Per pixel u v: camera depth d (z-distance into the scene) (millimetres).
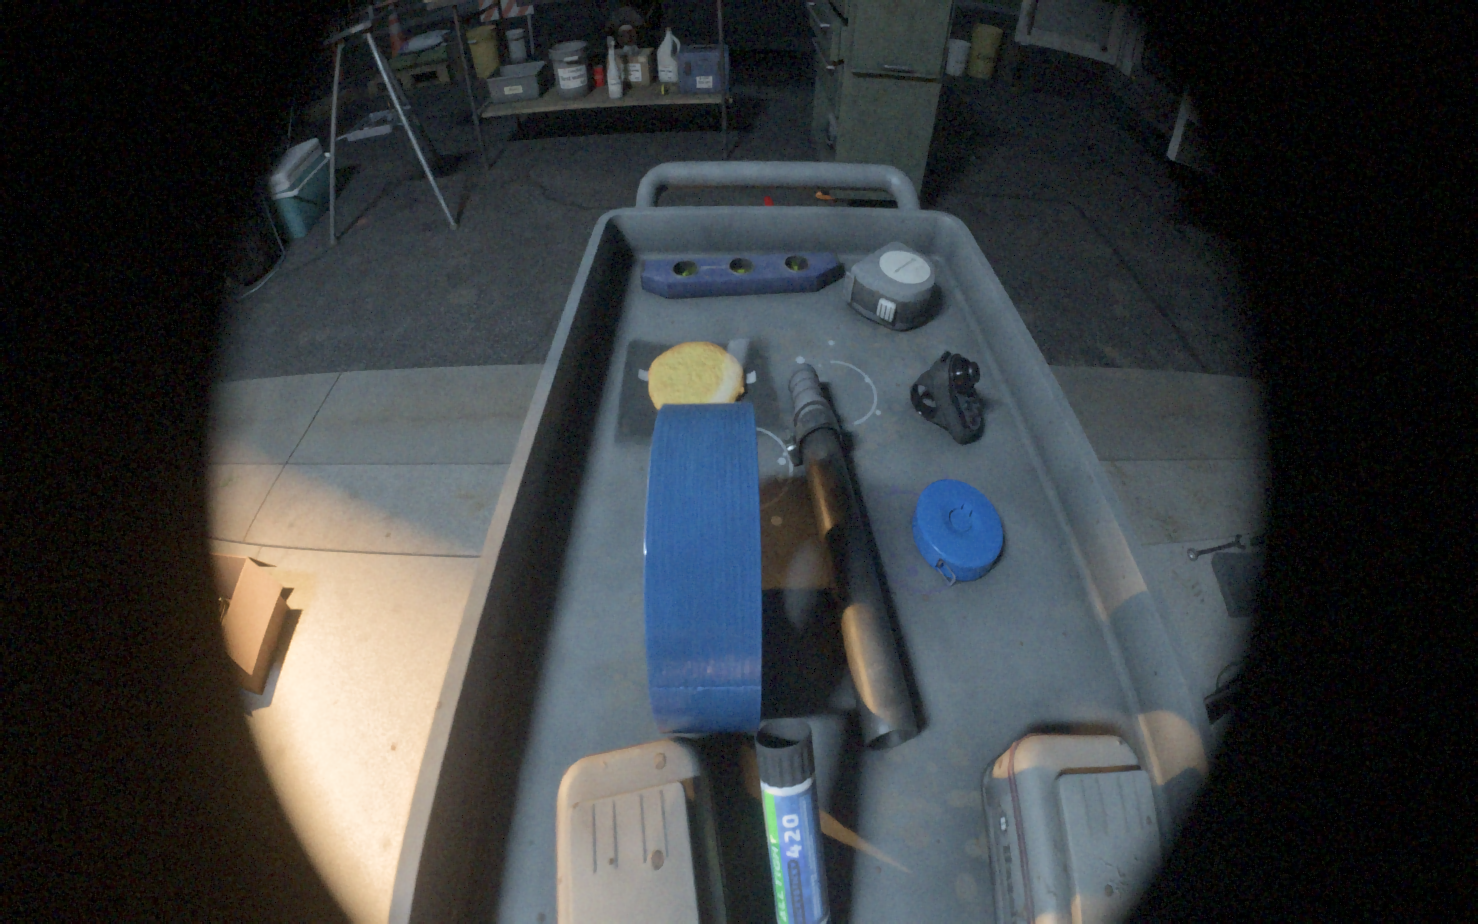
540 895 222
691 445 207
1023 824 203
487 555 284
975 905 218
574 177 2755
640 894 175
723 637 188
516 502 309
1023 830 202
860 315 506
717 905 184
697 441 209
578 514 358
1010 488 373
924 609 315
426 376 1730
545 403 361
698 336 484
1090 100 4238
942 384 378
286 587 1192
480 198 2633
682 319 501
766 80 3948
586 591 322
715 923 179
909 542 345
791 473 381
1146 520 1339
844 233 559
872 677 260
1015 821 208
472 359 1783
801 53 4575
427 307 1997
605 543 344
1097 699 276
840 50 1907
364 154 3268
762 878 230
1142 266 2279
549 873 228
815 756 264
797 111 3450
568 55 2643
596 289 493
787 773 193
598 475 380
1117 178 3001
